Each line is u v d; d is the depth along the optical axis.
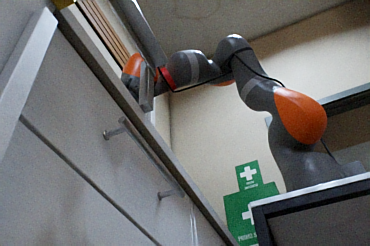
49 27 0.328
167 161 0.651
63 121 0.389
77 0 1.873
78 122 0.418
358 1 2.821
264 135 2.324
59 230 0.325
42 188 0.322
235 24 2.960
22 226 0.285
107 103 0.509
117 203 0.441
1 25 0.290
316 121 1.115
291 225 0.939
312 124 1.114
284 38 2.902
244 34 3.032
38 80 0.371
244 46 1.352
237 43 1.354
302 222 0.931
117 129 0.462
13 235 0.274
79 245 0.345
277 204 0.847
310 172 0.997
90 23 1.954
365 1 2.786
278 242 1.003
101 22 2.093
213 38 3.042
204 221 0.771
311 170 1.001
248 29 3.000
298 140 1.145
